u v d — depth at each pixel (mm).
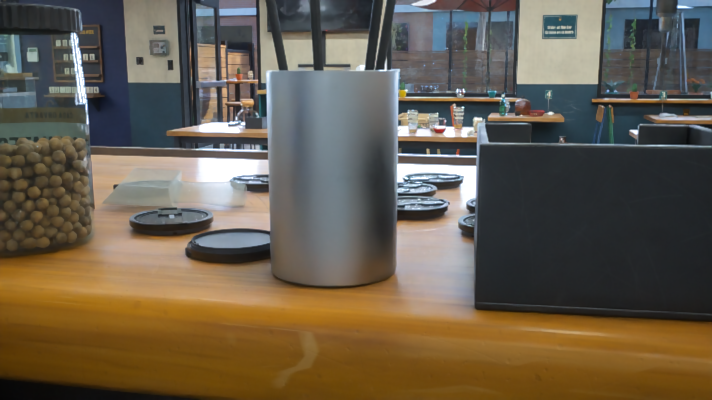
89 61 8367
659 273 356
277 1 7672
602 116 6654
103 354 396
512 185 360
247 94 11543
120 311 395
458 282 424
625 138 7201
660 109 7078
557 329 351
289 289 411
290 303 386
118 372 400
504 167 359
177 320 386
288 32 7812
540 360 349
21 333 406
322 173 400
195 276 437
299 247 412
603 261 360
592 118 7240
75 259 476
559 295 366
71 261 471
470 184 785
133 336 392
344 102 393
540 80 7292
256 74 11814
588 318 362
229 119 10801
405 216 599
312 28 390
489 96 7376
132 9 8188
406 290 408
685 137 475
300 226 409
